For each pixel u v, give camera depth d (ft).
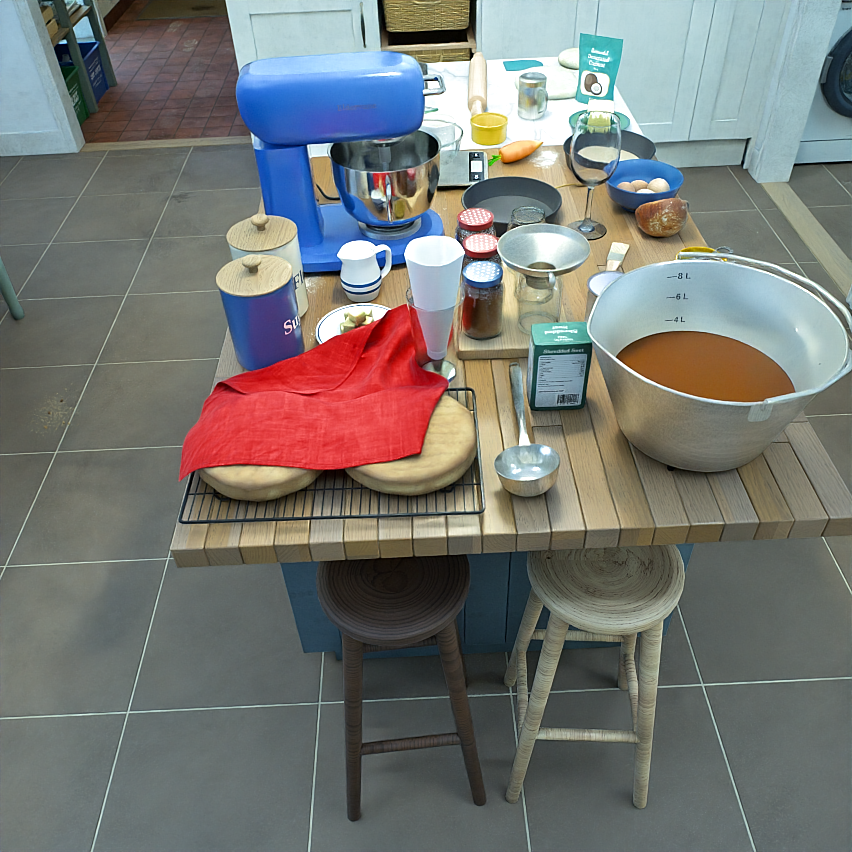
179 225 11.678
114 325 9.834
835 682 6.008
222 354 4.311
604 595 4.141
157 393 8.827
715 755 5.631
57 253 11.197
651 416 3.250
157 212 12.003
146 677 6.240
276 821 5.401
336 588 4.225
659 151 12.308
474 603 5.571
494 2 10.631
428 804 5.450
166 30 18.790
